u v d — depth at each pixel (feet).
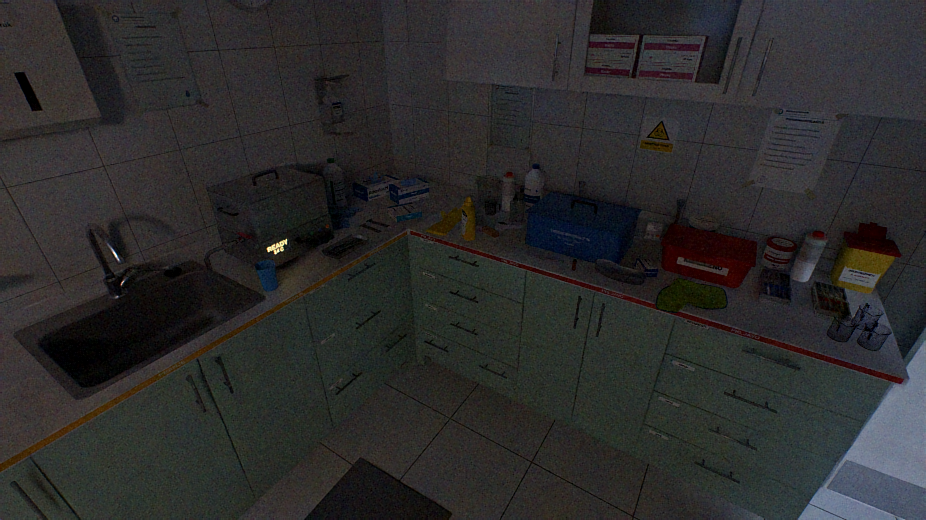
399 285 6.926
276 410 5.391
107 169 4.751
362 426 6.875
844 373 4.184
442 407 7.213
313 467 6.246
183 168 5.410
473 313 6.688
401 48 7.521
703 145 5.630
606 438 6.273
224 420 4.771
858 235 5.032
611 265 5.409
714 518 5.617
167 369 3.935
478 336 6.852
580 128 6.410
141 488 4.168
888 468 5.389
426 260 6.762
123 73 4.643
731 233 5.891
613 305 5.272
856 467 5.585
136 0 4.570
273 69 6.062
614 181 6.467
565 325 5.807
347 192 7.815
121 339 4.897
